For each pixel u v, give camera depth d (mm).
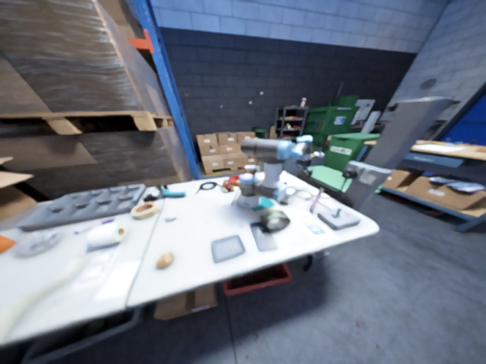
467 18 2625
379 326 682
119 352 636
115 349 645
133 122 1697
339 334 663
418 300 771
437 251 1037
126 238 521
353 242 1138
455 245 1078
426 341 632
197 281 372
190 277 382
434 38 3008
